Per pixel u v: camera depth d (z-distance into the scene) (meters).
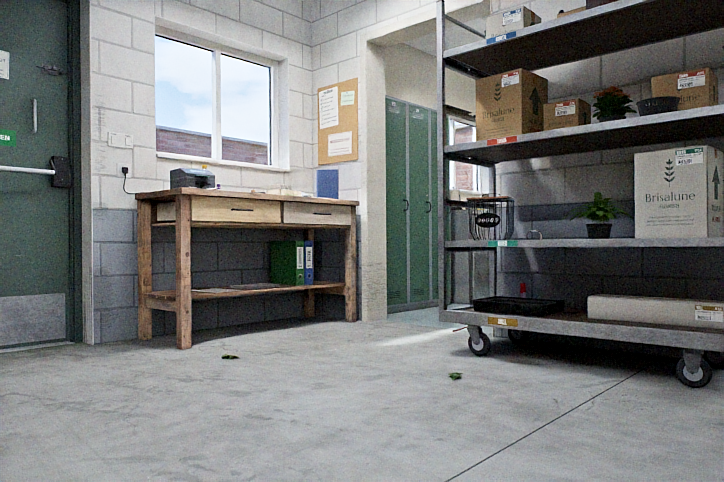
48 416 1.883
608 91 2.573
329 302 4.405
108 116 3.314
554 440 1.618
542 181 3.201
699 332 2.139
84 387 2.265
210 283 3.822
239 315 3.995
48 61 3.255
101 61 3.286
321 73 4.452
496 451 1.536
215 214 3.216
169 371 2.541
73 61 3.301
